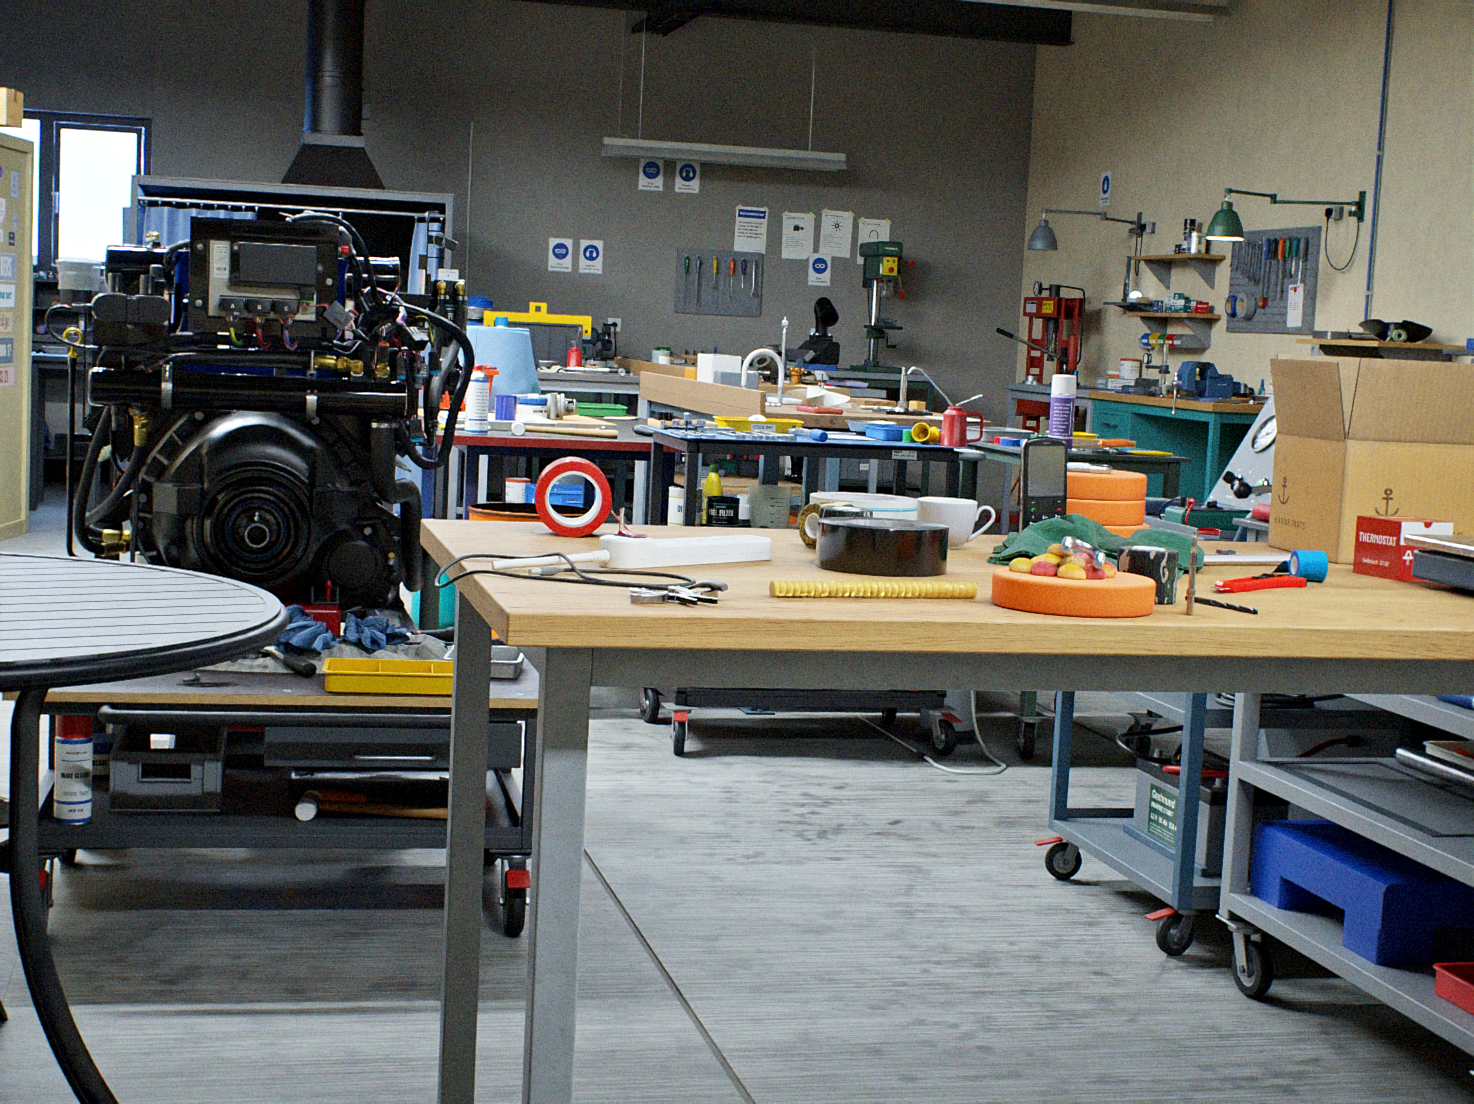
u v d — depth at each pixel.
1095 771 5.918
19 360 10.281
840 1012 3.711
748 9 13.579
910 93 14.500
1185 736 4.087
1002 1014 3.744
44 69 13.253
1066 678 1.987
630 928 4.165
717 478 7.599
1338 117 10.677
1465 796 3.678
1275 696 4.280
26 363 10.345
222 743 4.164
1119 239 13.235
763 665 1.920
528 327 10.514
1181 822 4.095
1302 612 2.090
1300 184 11.036
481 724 2.555
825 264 14.495
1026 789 5.635
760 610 1.905
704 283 14.308
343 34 12.319
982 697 7.048
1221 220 10.307
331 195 11.872
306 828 3.988
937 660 1.956
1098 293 13.530
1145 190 12.881
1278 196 11.262
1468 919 3.533
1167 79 12.619
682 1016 3.647
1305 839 3.783
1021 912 4.419
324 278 4.487
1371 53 10.385
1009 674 1.974
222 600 3.120
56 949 3.847
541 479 2.451
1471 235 9.519
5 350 10.061
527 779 4.057
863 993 3.824
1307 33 11.003
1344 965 3.528
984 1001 3.812
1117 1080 3.436
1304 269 10.938
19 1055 3.304
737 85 14.230
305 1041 3.430
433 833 4.035
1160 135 12.694
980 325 14.790
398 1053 3.396
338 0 12.289
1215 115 11.998
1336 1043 3.676
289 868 4.479
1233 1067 3.527
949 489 5.972
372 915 4.162
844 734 6.279
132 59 13.362
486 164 13.919
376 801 4.232
